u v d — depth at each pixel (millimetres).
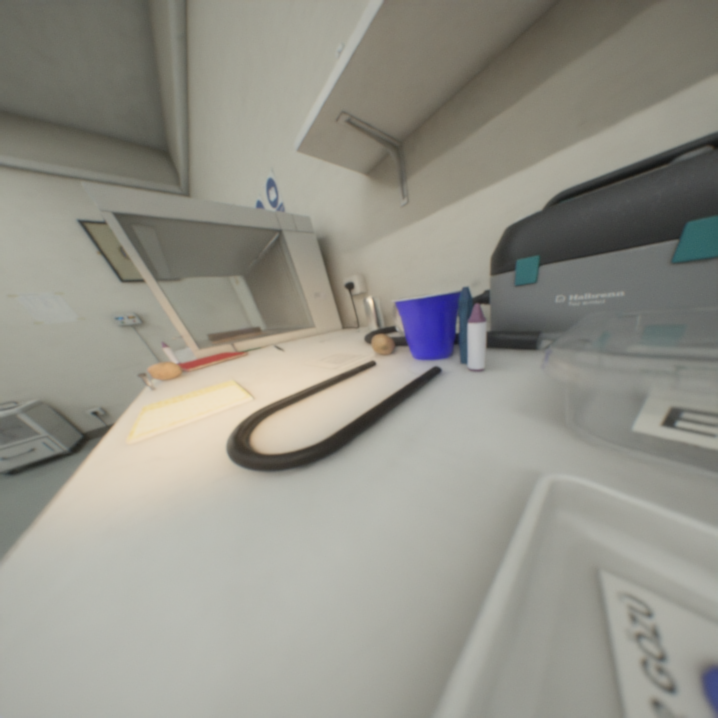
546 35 295
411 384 192
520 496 86
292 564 74
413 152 477
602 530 67
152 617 66
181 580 74
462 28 290
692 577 55
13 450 1383
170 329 1997
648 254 195
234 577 73
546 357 233
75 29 1013
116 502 116
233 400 233
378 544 76
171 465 141
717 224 165
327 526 86
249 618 62
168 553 84
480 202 432
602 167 311
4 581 83
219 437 168
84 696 53
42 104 1296
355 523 85
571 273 237
